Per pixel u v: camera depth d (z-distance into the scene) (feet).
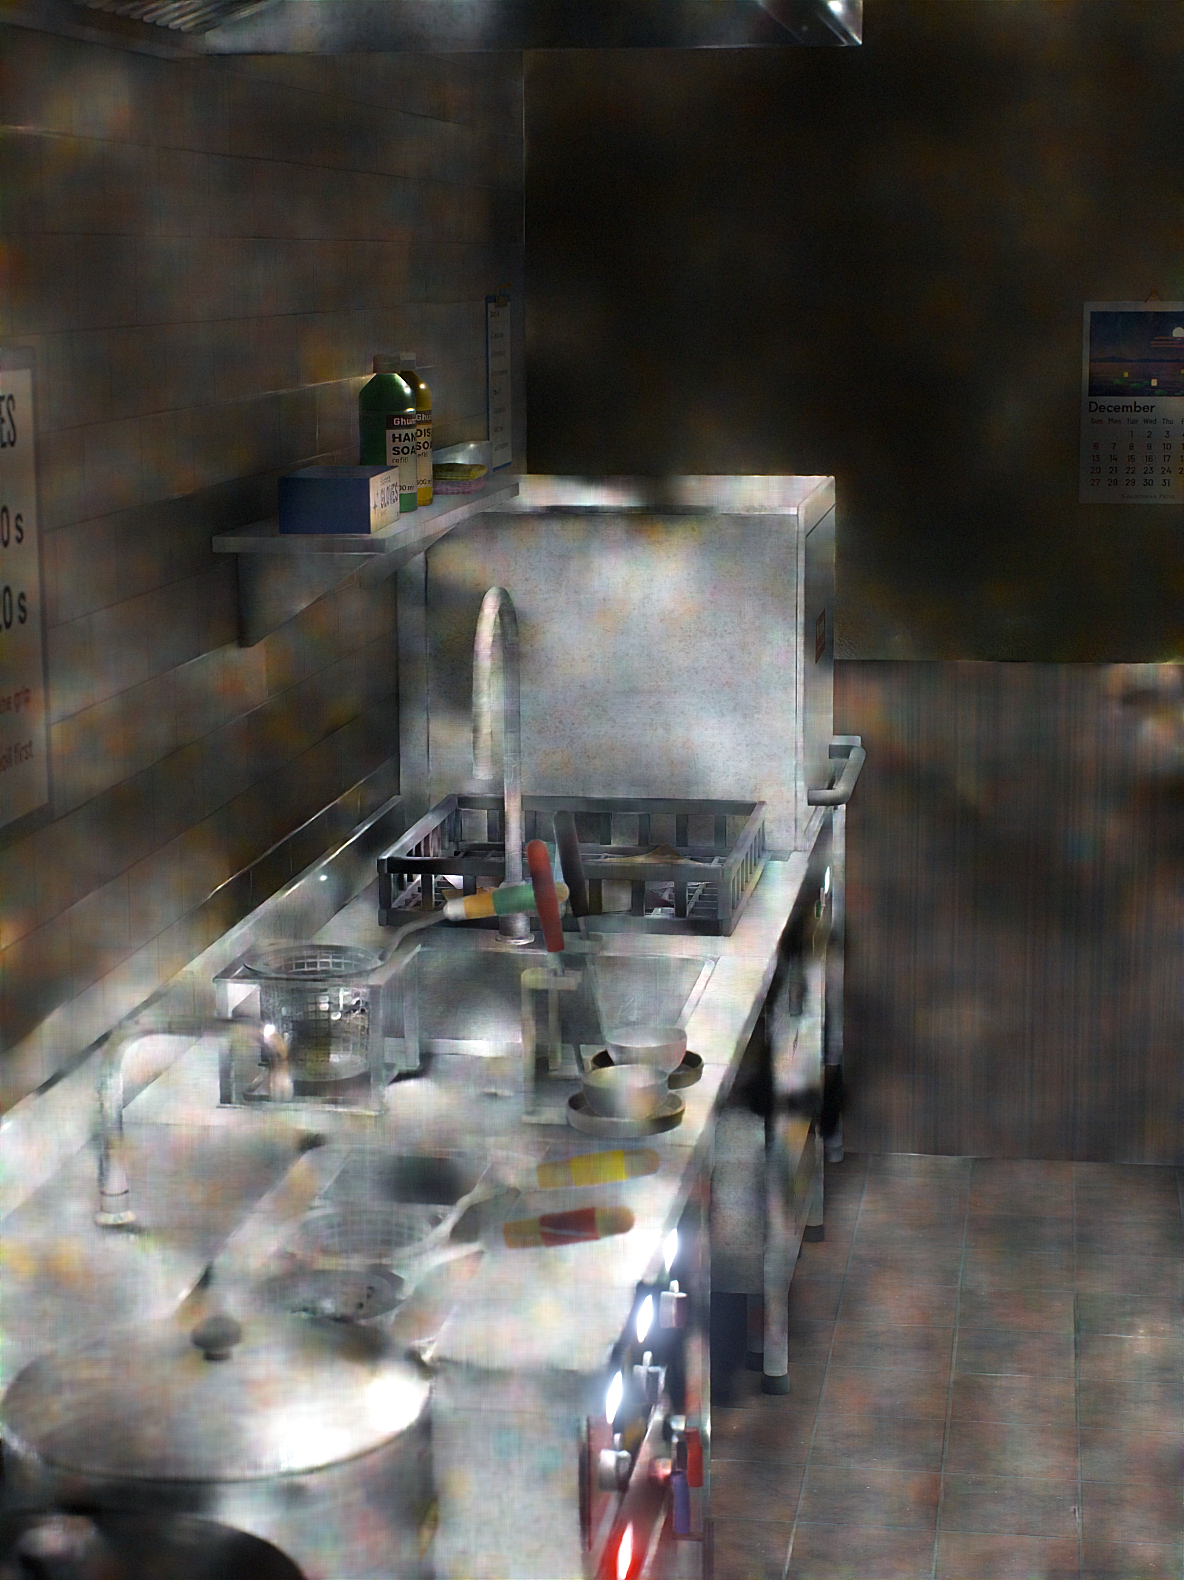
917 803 18.661
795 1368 15.416
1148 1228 17.603
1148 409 17.980
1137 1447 14.367
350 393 13.921
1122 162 17.755
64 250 9.855
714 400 18.401
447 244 16.069
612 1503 8.687
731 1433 14.568
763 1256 15.168
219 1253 8.993
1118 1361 15.487
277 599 12.026
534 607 14.780
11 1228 9.216
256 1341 7.553
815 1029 16.666
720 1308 16.304
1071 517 18.185
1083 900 18.606
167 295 11.011
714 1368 15.423
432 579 14.836
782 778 14.738
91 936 10.295
